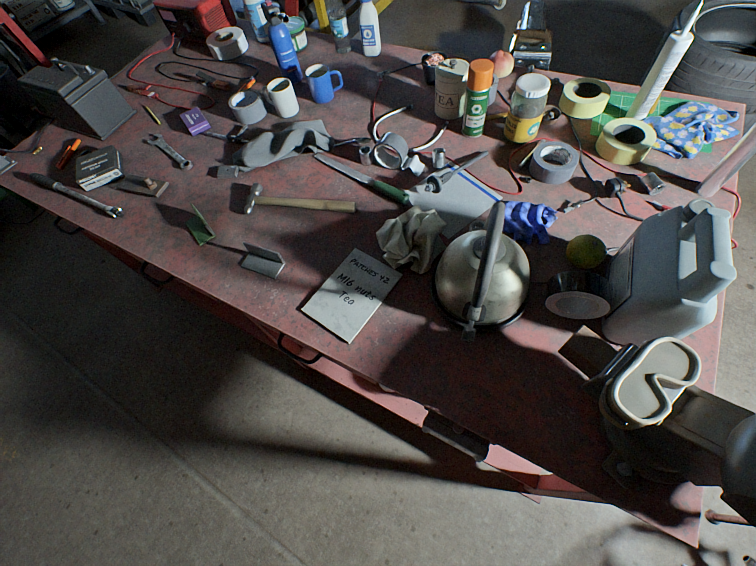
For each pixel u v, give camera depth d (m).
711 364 0.688
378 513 1.368
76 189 1.169
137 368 1.788
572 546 1.254
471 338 0.724
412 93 1.221
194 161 1.172
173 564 1.361
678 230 0.616
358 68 1.335
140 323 1.919
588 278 0.681
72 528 1.461
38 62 2.416
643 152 0.924
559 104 1.094
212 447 1.558
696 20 1.657
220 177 1.109
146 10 3.653
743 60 1.436
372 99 1.230
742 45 1.776
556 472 0.629
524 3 3.118
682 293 0.555
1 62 2.795
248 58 1.463
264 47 1.493
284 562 1.325
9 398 1.786
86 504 1.501
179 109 1.334
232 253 0.960
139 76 1.491
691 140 0.942
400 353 0.769
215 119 1.276
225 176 1.104
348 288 0.856
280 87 1.211
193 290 1.744
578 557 1.237
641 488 0.604
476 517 1.327
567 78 1.167
